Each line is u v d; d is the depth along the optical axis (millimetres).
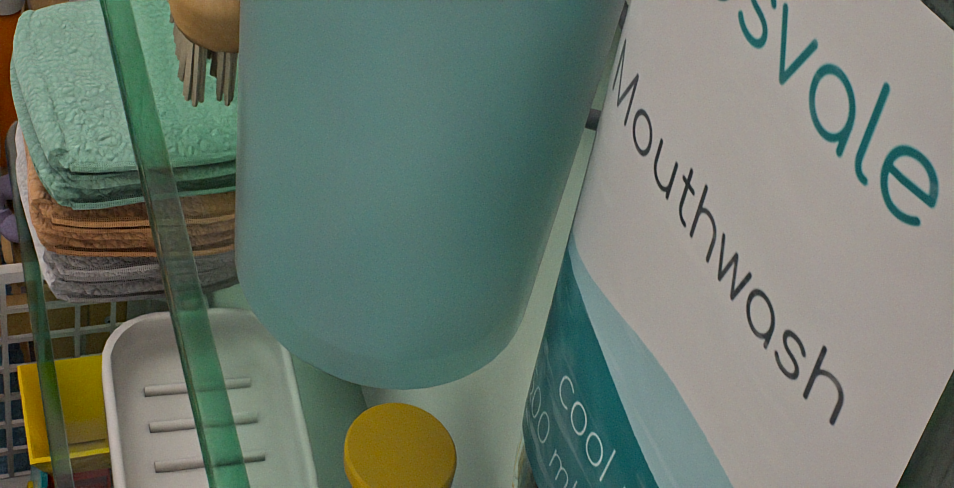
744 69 188
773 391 192
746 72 188
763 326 192
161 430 603
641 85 212
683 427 212
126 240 630
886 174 168
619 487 231
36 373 913
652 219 213
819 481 190
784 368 190
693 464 211
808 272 182
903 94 164
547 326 254
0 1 1090
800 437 190
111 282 645
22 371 908
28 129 624
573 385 242
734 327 198
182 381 623
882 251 172
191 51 328
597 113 354
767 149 186
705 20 195
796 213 183
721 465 205
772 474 196
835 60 172
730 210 195
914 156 164
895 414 179
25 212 668
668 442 216
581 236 236
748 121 189
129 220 622
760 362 194
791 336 187
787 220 184
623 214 220
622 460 229
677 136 204
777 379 191
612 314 227
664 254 211
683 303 208
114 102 626
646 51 210
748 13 186
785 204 184
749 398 197
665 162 208
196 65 330
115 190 615
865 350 178
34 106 618
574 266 239
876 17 165
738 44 189
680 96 202
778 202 185
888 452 183
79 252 627
